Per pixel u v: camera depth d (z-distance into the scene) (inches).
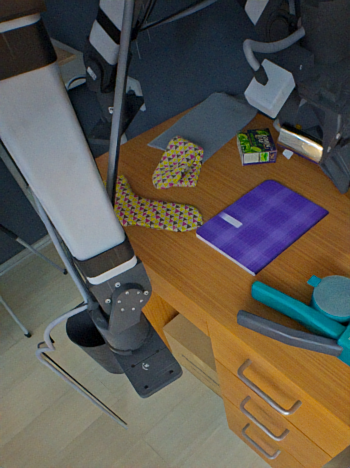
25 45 6.57
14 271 61.35
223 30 26.08
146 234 22.12
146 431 48.74
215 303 19.75
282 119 15.23
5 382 51.70
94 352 44.38
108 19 20.29
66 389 51.33
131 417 49.59
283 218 22.50
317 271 20.88
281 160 25.74
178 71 32.36
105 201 10.81
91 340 50.36
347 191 23.34
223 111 28.61
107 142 26.37
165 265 20.96
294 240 21.68
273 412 26.15
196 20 27.00
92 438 48.17
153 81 35.74
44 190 9.39
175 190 24.06
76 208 10.37
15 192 54.35
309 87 12.37
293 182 24.58
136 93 38.52
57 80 7.56
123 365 17.51
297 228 22.11
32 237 61.62
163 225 22.00
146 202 22.98
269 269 20.89
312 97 12.74
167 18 20.71
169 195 23.82
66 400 50.57
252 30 24.53
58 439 48.01
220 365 27.38
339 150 20.45
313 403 17.70
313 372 17.93
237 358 23.17
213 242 21.47
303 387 17.56
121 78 9.86
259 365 21.13
